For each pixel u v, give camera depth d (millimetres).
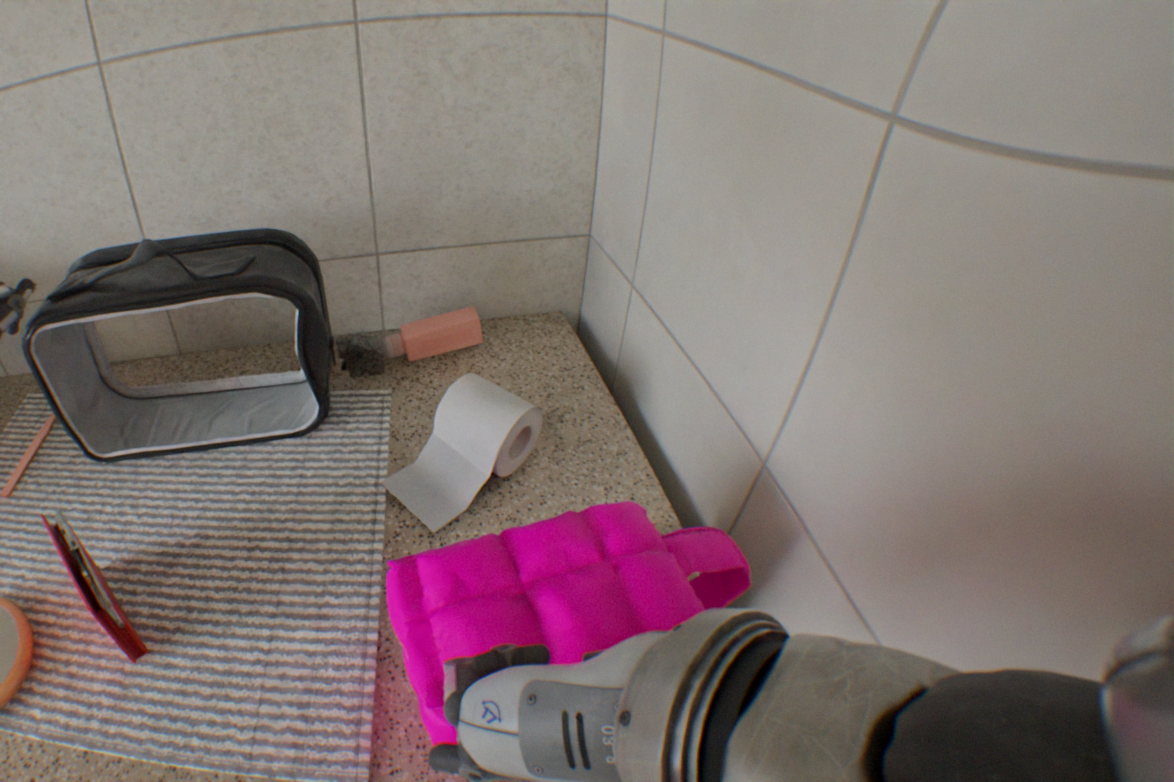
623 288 602
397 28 520
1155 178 154
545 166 617
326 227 640
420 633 291
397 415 604
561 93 569
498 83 560
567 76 558
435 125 582
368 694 376
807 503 331
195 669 395
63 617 429
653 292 536
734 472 422
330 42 523
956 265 209
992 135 189
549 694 167
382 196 624
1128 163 158
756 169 351
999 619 203
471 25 523
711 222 420
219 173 591
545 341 682
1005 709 74
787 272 337
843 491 296
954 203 206
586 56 546
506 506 502
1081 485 175
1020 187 182
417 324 665
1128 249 160
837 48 254
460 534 484
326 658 400
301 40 520
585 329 728
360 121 573
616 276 616
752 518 398
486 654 245
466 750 191
